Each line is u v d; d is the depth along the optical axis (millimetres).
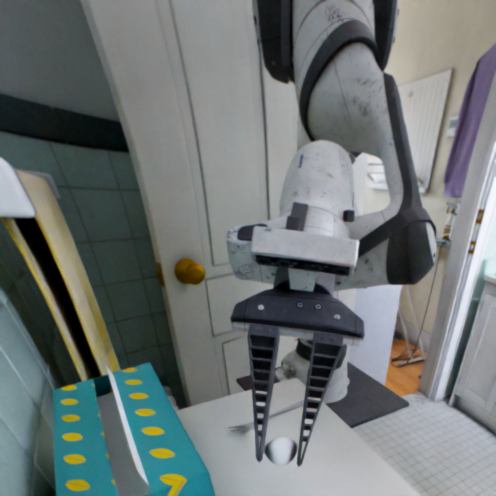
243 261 331
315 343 316
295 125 730
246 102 632
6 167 258
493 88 1157
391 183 362
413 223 348
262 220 812
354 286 433
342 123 369
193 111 579
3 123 597
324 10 331
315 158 314
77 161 665
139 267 853
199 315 830
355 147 401
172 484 242
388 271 390
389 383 2230
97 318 566
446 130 1829
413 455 1698
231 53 580
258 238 251
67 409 308
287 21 365
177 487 245
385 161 359
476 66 1562
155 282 901
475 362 1790
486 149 1239
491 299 1552
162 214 631
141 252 832
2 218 298
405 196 355
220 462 384
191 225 686
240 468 379
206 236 732
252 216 781
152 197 601
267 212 808
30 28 567
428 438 1810
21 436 299
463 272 1562
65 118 625
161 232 649
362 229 372
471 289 1625
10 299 393
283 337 1095
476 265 1532
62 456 257
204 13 534
